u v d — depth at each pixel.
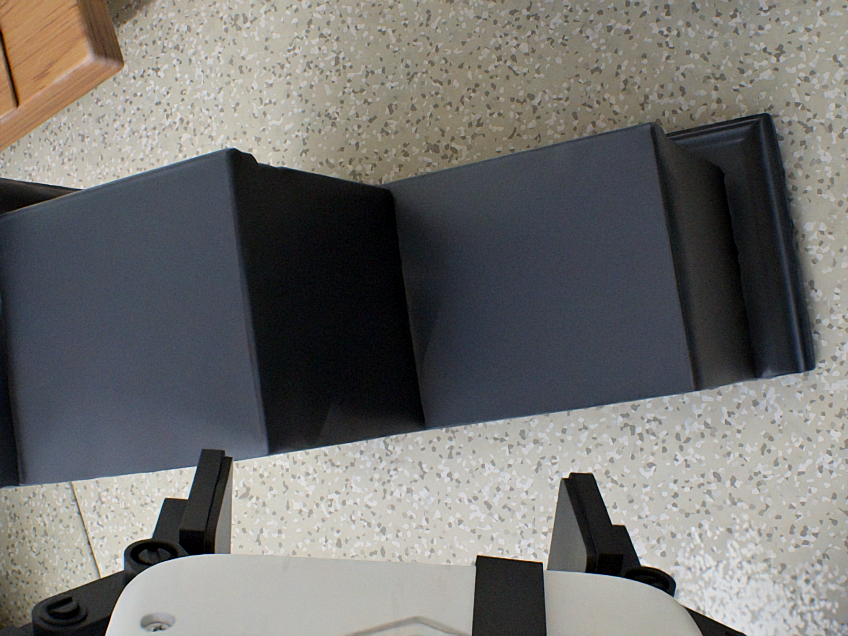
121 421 0.354
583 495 0.266
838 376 0.467
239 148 0.595
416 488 0.547
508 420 0.529
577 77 0.519
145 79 0.623
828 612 0.466
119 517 0.623
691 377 0.377
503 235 0.405
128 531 0.620
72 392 0.363
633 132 0.385
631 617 0.199
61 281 0.365
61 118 0.649
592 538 0.250
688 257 0.395
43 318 0.368
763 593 0.477
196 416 0.342
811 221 0.474
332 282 0.378
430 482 0.544
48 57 0.561
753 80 0.485
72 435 0.363
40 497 0.648
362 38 0.566
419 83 0.552
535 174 0.400
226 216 0.337
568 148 0.395
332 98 0.572
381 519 0.555
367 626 0.188
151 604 0.190
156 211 0.348
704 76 0.494
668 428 0.497
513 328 0.403
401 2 0.557
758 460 0.480
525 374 0.402
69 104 0.584
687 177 0.413
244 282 0.335
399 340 0.411
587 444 0.512
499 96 0.534
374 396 0.390
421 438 0.547
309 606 0.192
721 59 0.491
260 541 0.583
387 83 0.559
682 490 0.494
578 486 0.270
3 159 0.668
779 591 0.475
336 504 0.565
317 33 0.577
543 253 0.399
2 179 0.399
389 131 0.558
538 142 0.526
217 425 0.338
